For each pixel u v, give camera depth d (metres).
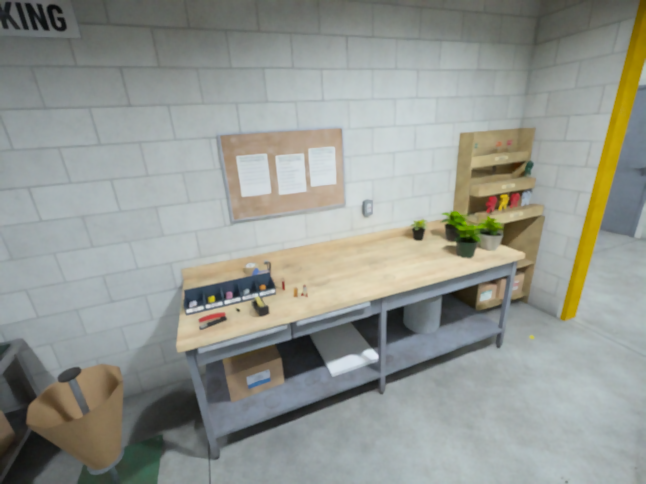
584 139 2.447
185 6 1.719
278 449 1.855
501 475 1.649
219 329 1.583
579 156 2.501
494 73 2.616
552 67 2.571
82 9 1.571
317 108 2.159
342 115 2.241
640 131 4.367
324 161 2.278
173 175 1.955
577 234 2.617
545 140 2.725
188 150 1.943
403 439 1.869
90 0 1.571
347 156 2.354
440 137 2.613
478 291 2.802
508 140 2.769
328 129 2.218
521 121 2.893
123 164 1.839
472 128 2.708
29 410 1.420
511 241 3.181
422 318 2.438
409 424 1.960
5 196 1.684
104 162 1.802
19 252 1.784
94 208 1.853
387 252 2.415
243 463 1.788
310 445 1.867
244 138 2.028
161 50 1.740
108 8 1.605
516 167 2.987
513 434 1.858
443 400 2.114
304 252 2.446
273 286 1.923
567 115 2.529
